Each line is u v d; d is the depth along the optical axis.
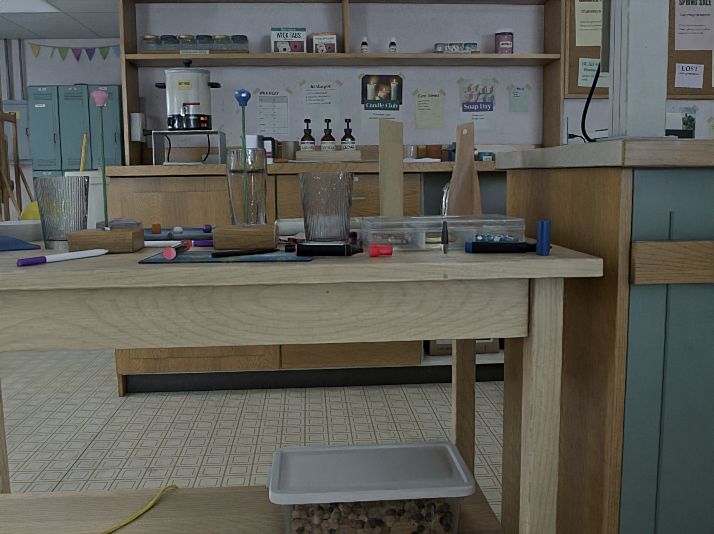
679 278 0.966
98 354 3.393
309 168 2.613
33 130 7.005
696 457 1.018
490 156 3.137
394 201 1.225
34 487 1.928
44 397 2.730
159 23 3.109
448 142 3.268
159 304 0.961
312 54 2.952
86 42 7.313
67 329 0.956
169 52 2.939
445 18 3.197
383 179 1.197
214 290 0.964
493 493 1.869
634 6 0.928
